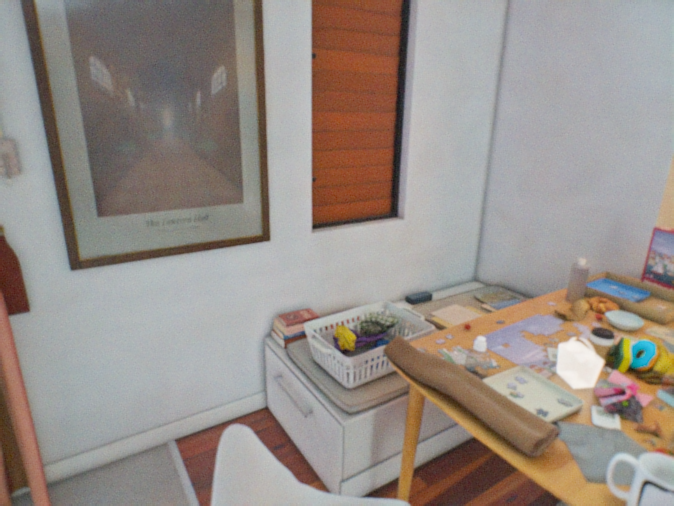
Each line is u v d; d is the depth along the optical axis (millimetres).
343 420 1601
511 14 2439
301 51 1885
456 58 2356
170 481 1818
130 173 1642
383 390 1706
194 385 2042
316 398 1754
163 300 1855
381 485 1808
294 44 1860
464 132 2537
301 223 2116
